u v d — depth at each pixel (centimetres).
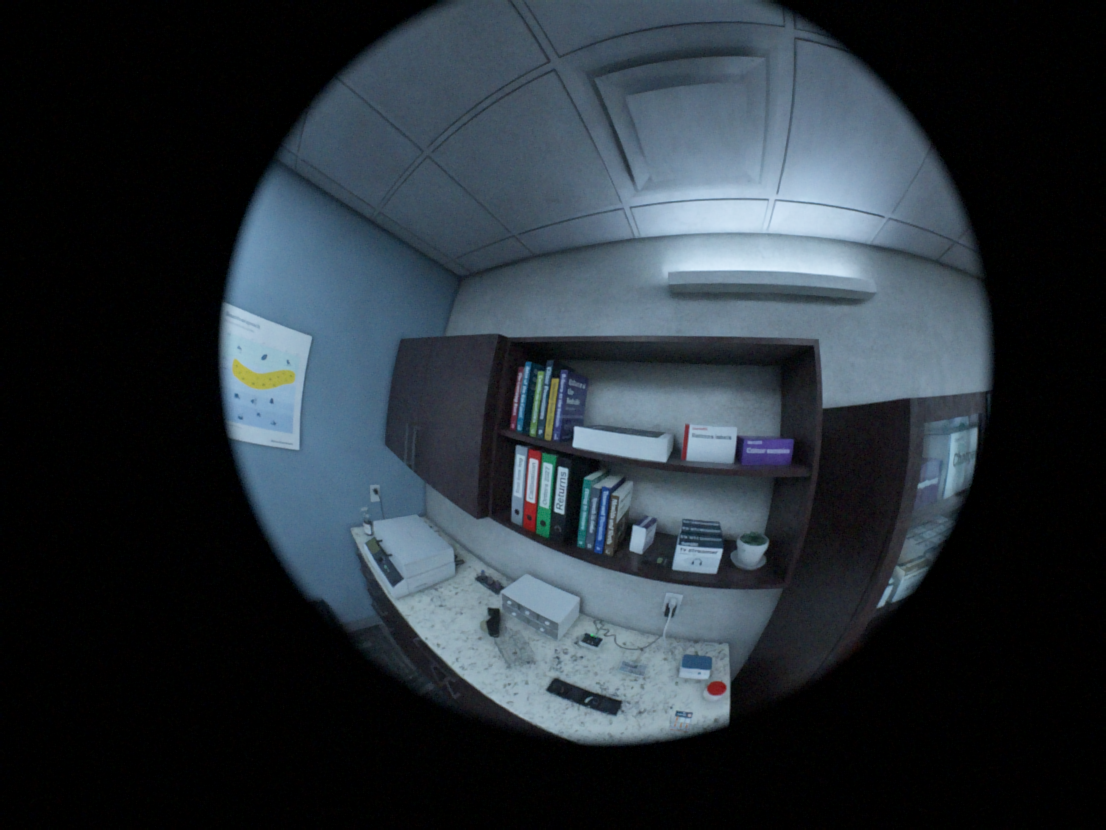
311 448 54.1
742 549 46.1
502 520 65.2
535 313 117.2
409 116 36.3
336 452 68.3
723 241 90.7
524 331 116.9
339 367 76.0
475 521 100.5
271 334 36.4
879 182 33.6
